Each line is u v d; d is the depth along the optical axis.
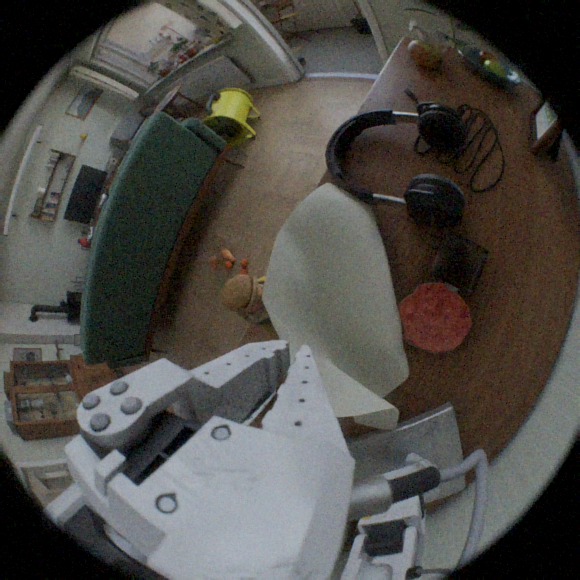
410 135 0.210
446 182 0.139
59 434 0.960
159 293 1.331
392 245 0.226
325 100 1.114
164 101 1.296
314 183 1.125
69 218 1.993
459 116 0.122
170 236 1.204
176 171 0.981
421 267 0.209
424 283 0.206
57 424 0.951
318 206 0.217
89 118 1.407
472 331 0.174
